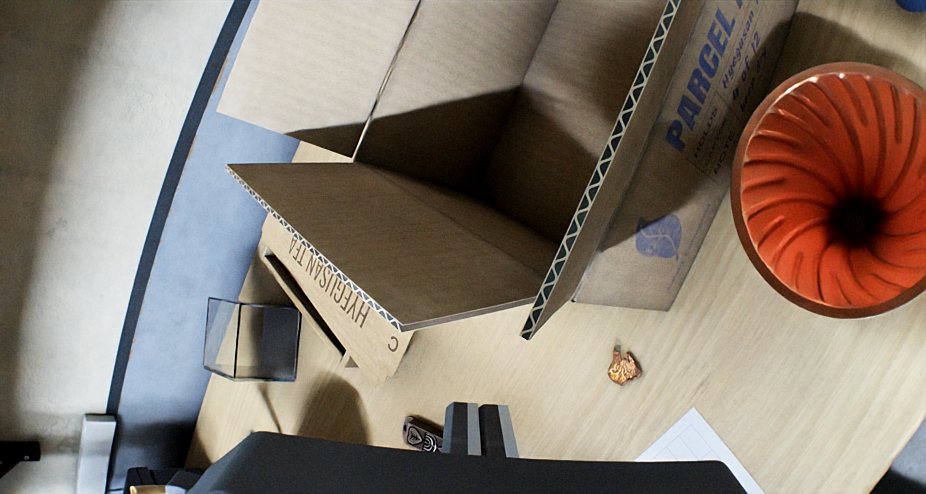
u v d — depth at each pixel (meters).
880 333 0.258
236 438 0.674
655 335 0.353
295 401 0.596
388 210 0.303
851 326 0.270
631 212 0.258
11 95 0.430
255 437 0.099
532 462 0.100
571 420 0.383
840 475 0.258
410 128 0.396
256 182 0.296
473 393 0.442
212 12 0.529
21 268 0.510
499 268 0.267
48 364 0.578
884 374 0.252
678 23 0.163
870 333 0.262
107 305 0.604
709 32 0.241
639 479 0.094
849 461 0.256
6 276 0.501
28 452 0.581
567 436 0.383
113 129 0.520
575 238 0.162
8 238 0.487
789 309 0.298
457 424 0.145
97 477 0.679
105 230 0.563
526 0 0.412
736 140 0.311
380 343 0.482
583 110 0.406
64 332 0.578
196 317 0.696
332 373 0.560
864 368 0.261
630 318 0.366
